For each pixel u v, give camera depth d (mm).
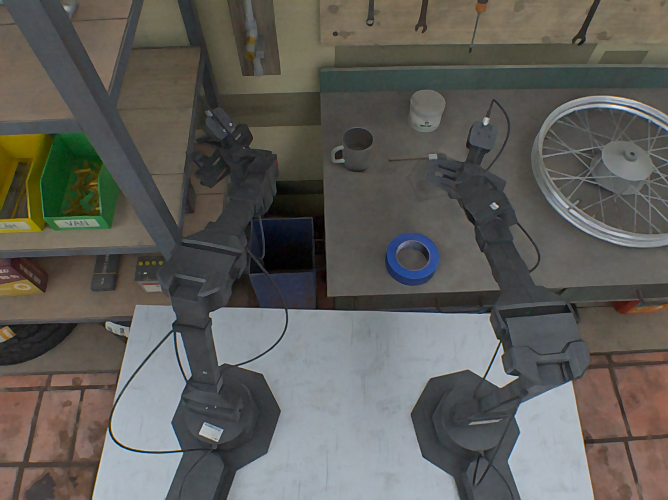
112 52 729
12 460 1698
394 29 1260
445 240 1175
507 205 745
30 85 696
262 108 1511
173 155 1092
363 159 1232
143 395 991
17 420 1765
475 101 1399
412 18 1233
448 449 937
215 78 1399
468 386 924
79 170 1044
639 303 1705
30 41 545
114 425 962
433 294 1182
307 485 913
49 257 1394
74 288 1348
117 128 699
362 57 1357
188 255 681
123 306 1323
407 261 1147
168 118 1145
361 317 1077
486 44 1333
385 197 1234
